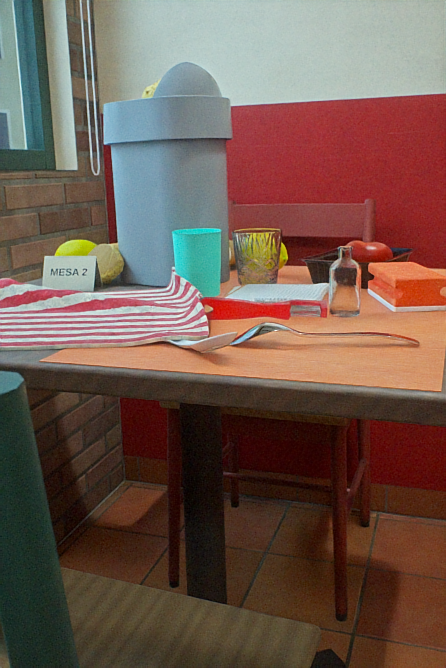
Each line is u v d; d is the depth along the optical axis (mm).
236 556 1693
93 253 1187
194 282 1009
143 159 1099
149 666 671
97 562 1684
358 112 1665
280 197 1772
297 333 733
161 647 697
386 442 1836
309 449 1911
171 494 1520
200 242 993
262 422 1414
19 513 265
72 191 1752
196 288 973
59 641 291
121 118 1096
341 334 726
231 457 1885
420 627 1414
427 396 568
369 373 627
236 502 1934
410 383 595
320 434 1376
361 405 586
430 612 1461
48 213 1652
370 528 1807
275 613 1472
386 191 1687
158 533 1811
